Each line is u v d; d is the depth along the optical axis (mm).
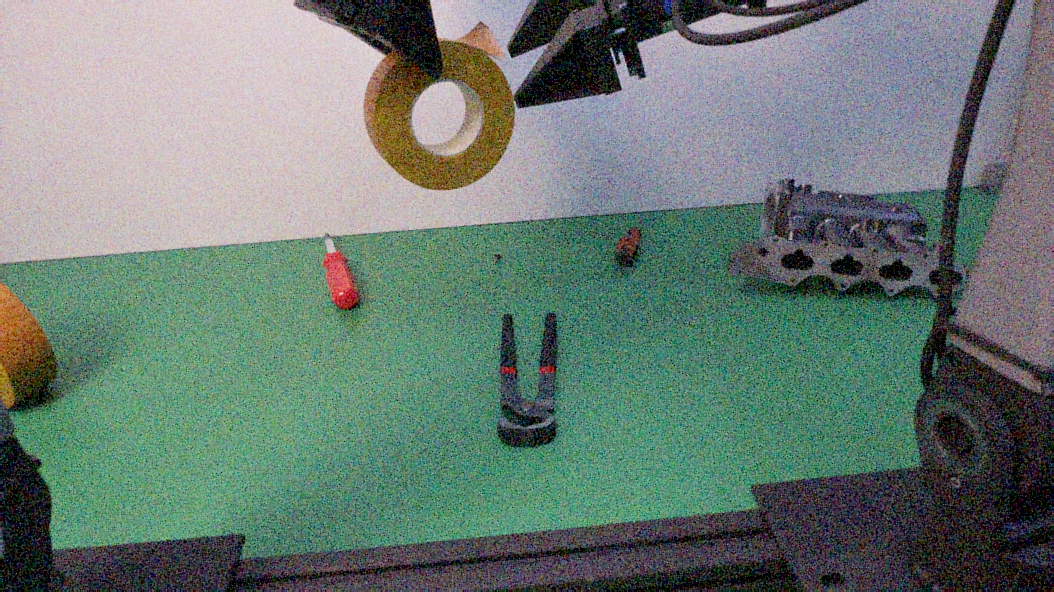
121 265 887
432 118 859
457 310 742
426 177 596
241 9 775
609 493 501
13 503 293
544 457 537
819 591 359
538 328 702
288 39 796
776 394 590
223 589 391
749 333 674
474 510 493
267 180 883
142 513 505
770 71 862
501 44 819
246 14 778
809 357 634
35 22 763
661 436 551
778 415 566
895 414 559
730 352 648
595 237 886
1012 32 860
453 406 598
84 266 890
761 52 849
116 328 745
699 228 895
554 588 394
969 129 281
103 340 724
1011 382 292
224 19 779
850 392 586
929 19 844
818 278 763
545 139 885
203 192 884
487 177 906
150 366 677
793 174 940
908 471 443
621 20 485
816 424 553
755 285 757
